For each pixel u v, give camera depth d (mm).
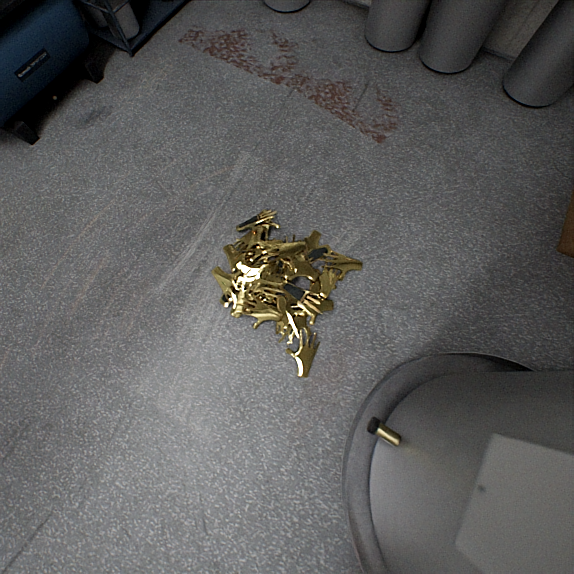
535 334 783
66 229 909
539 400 357
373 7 1038
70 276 860
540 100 990
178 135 1017
